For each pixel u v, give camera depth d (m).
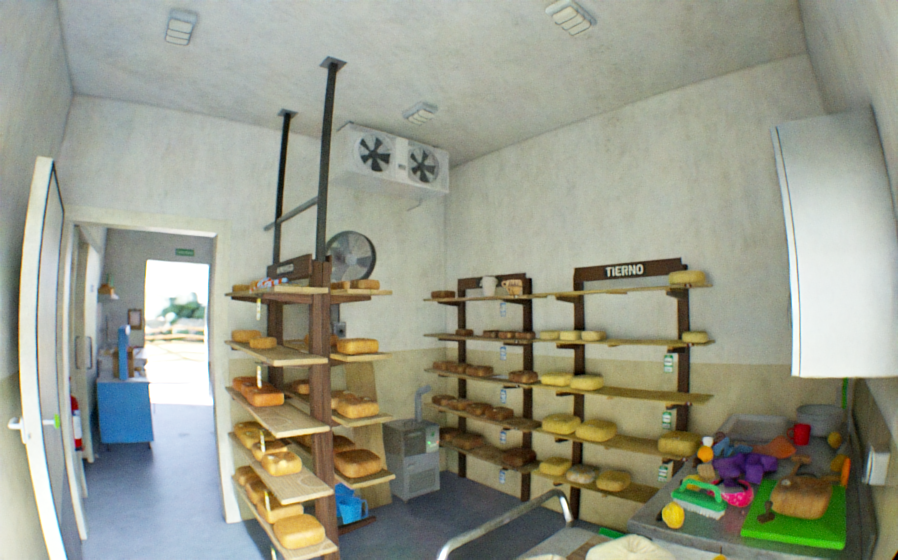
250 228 2.734
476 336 3.237
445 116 2.820
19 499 1.074
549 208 3.006
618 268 2.487
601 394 2.268
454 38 1.915
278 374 2.469
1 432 1.033
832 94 1.184
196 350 13.324
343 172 2.750
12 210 1.229
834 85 1.069
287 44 1.884
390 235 3.509
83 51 1.575
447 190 3.302
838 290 0.684
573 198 2.846
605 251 2.630
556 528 2.461
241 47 1.855
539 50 1.996
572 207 2.850
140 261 5.344
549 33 1.842
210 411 5.325
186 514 2.373
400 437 2.975
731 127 1.983
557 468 2.489
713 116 2.066
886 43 0.383
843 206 0.678
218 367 2.498
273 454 1.908
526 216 3.172
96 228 3.947
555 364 2.876
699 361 2.089
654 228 2.367
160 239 5.569
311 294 1.932
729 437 1.566
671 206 2.283
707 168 2.106
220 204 2.601
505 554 2.183
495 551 2.225
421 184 3.174
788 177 0.784
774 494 0.854
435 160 3.297
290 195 2.949
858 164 0.645
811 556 0.616
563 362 2.825
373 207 3.420
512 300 2.950
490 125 2.965
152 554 1.793
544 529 2.463
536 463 2.778
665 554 0.765
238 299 2.363
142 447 3.515
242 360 2.617
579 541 1.002
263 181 2.816
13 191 1.214
